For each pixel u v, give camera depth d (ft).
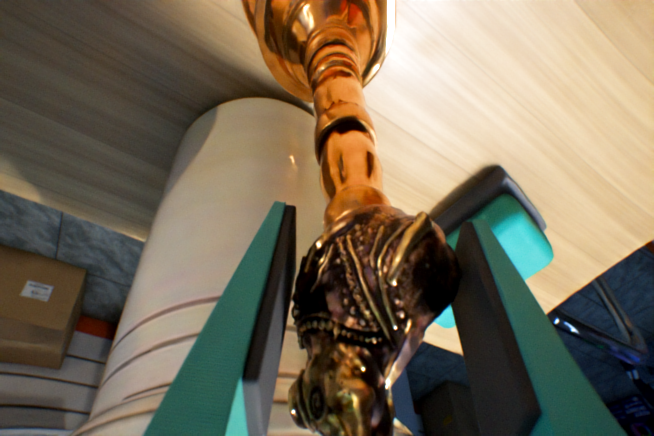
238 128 0.560
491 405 0.165
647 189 0.854
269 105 0.606
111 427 0.283
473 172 0.783
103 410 0.337
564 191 0.837
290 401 0.201
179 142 0.650
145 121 0.655
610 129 0.742
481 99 0.679
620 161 0.795
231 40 0.582
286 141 0.555
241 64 0.606
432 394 8.696
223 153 0.525
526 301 0.172
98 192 0.740
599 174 0.814
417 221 0.184
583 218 0.898
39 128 0.646
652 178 0.834
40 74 0.590
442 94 0.667
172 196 0.515
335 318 0.196
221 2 0.548
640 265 6.322
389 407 0.185
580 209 0.878
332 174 0.257
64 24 0.549
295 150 0.550
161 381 0.324
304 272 0.220
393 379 0.184
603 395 9.812
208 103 0.643
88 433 0.291
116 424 0.283
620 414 9.934
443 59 0.627
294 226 0.223
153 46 0.578
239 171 0.495
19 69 0.584
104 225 0.793
